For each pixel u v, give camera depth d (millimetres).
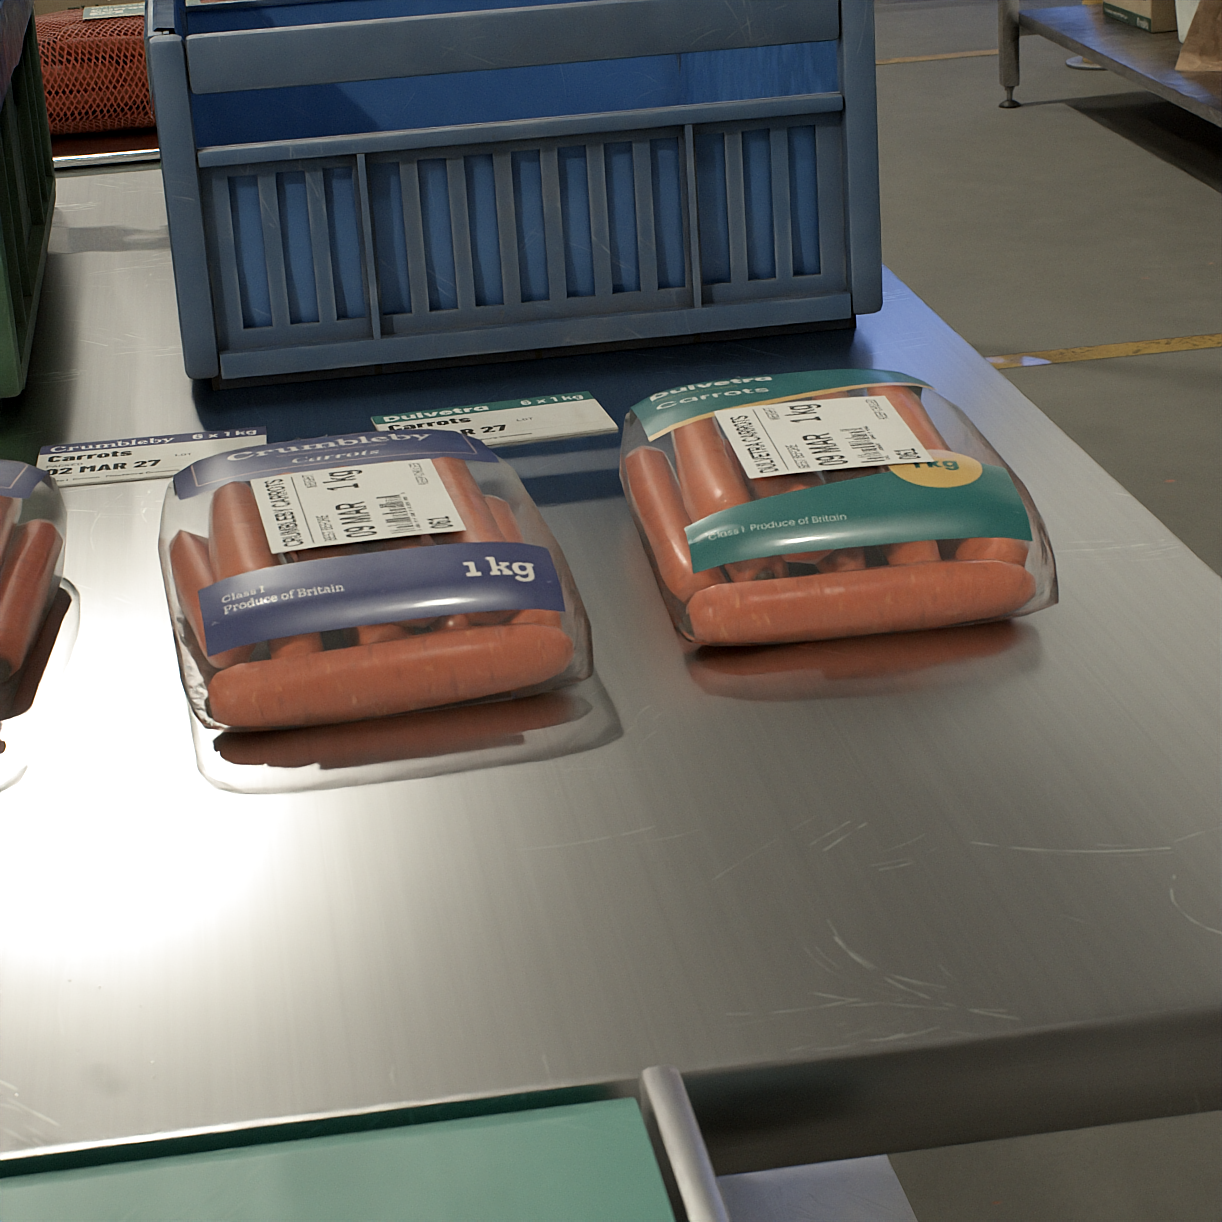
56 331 1795
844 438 1265
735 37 1604
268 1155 812
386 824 1059
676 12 1595
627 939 959
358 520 1198
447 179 1619
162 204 2144
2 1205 796
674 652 1206
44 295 1889
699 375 1609
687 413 1327
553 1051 890
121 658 1240
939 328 1673
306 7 2141
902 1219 1904
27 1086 890
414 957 956
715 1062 878
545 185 1625
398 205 1621
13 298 1703
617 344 1667
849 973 926
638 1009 912
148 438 1552
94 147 3252
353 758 1120
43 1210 792
